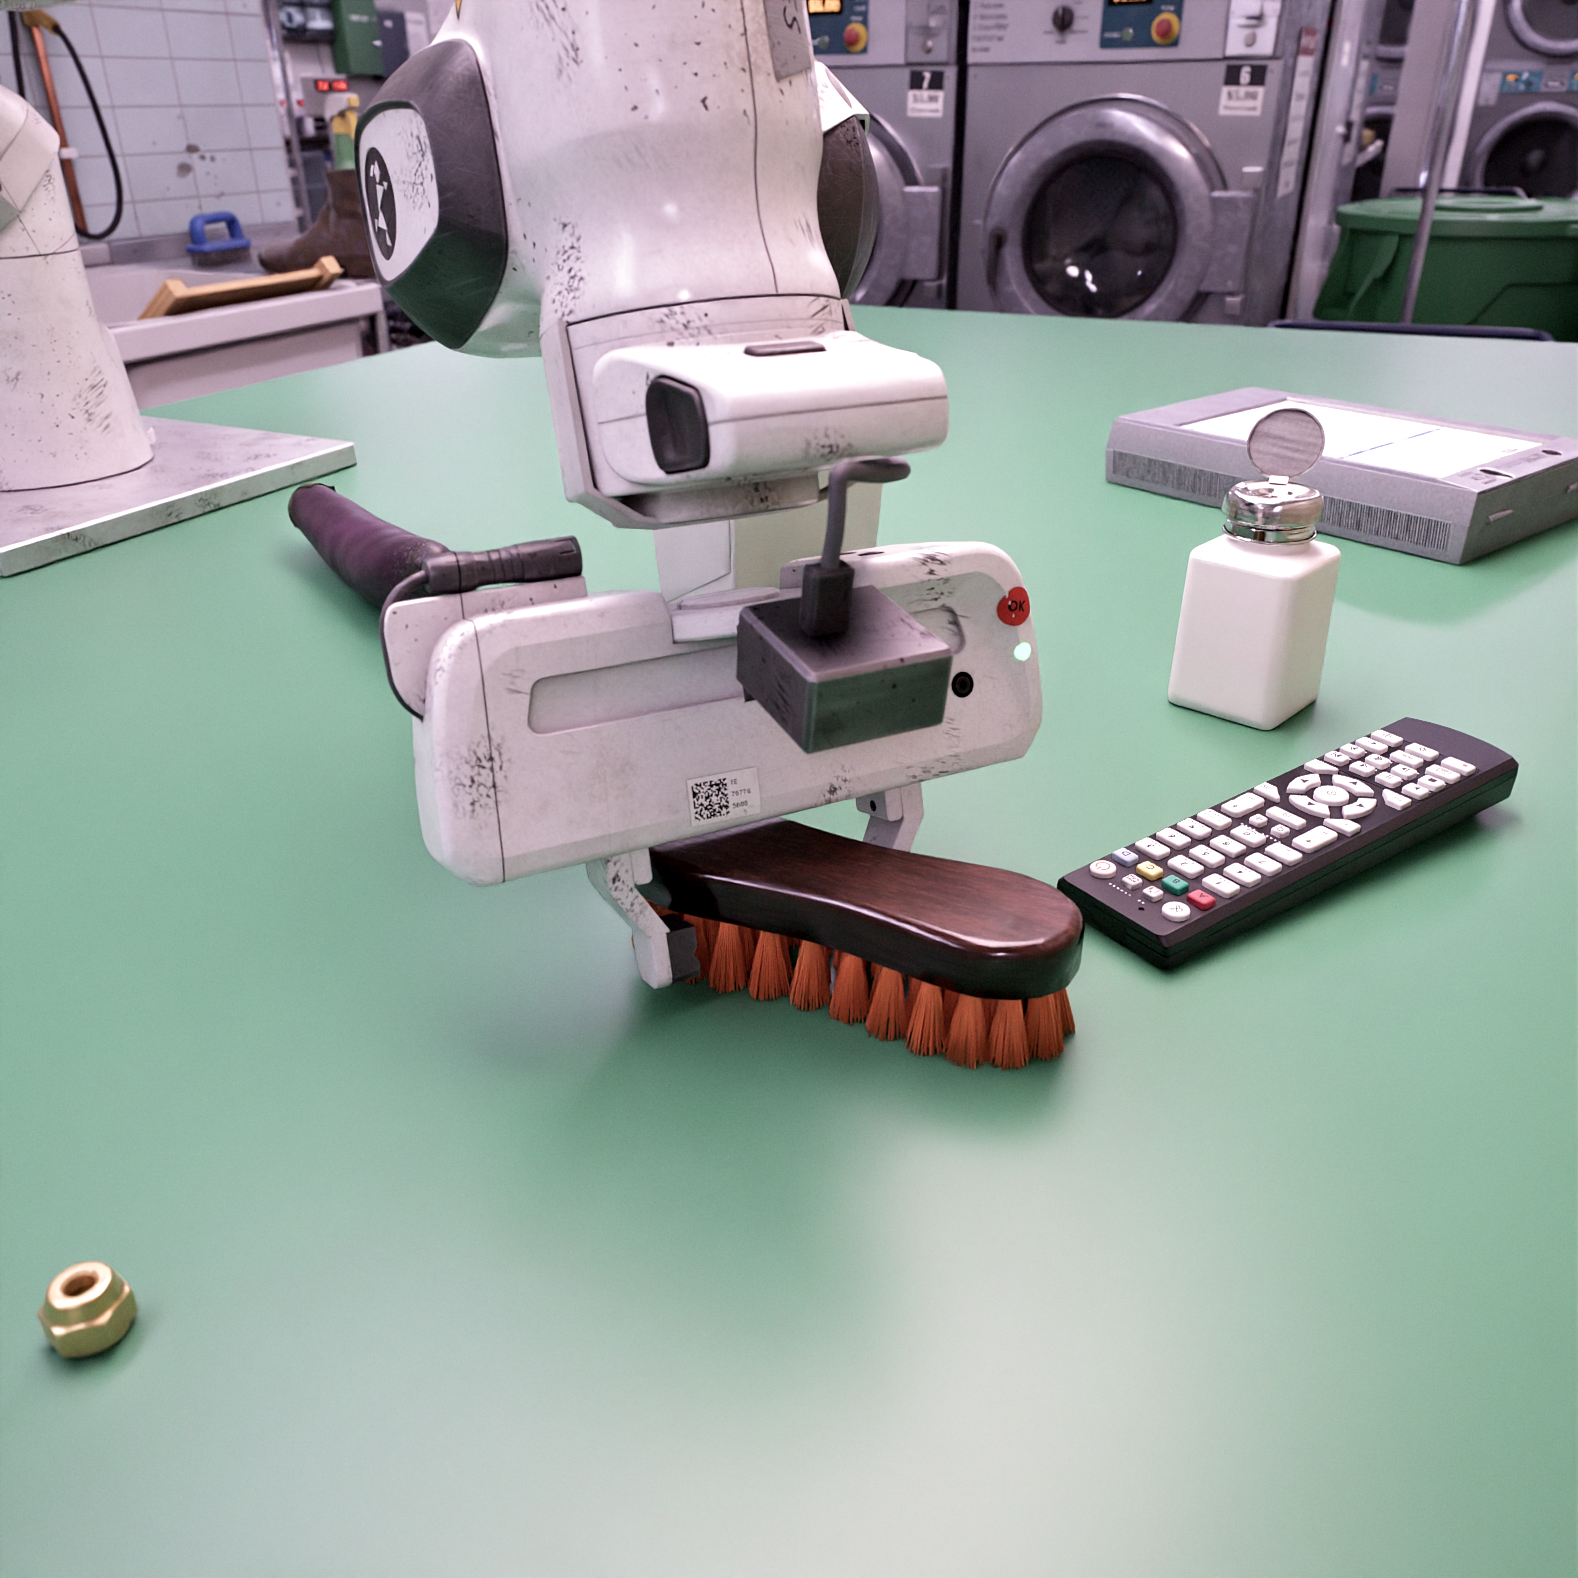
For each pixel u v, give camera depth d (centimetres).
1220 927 44.5
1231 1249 33.4
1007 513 91.0
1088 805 54.0
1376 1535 26.9
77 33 230.2
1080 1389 29.9
